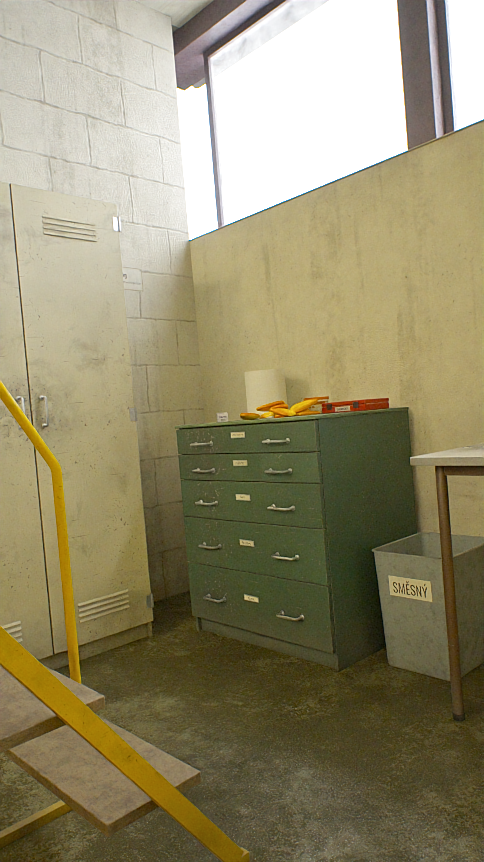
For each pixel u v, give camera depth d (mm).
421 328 2606
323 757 1728
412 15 2673
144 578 2782
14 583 2384
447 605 1858
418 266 2593
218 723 1970
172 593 3448
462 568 2147
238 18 3430
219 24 3469
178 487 3500
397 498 2566
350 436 2368
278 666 2372
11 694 1188
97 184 3215
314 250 2973
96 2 3247
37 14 3022
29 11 2995
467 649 2172
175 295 3531
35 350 2473
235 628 2691
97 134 3225
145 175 3420
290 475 2336
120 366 2735
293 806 1525
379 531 2473
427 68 2644
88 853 1418
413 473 2689
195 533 2770
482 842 1349
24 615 2406
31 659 1032
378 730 1847
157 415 3420
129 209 3342
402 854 1333
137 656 2594
